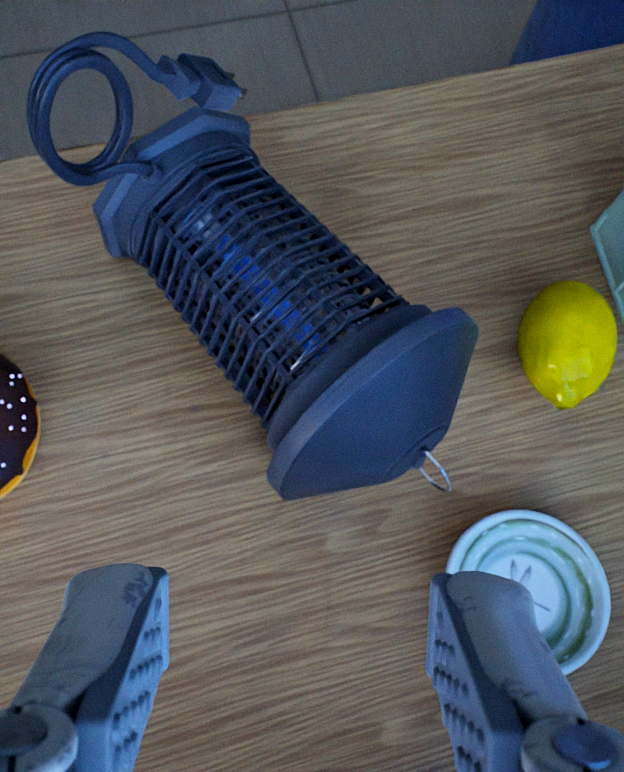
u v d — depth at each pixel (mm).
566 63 708
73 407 584
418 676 546
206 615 548
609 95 701
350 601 557
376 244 642
